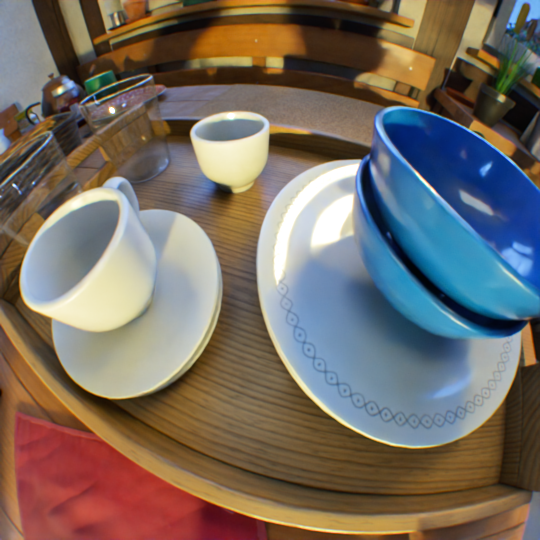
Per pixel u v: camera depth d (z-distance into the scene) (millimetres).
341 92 584
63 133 191
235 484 63
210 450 83
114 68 624
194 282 109
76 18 401
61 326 87
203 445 84
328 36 440
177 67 653
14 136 466
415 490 66
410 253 62
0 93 320
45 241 68
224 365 107
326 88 589
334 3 330
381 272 74
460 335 58
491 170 81
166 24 491
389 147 53
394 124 83
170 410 92
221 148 127
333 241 128
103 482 67
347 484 73
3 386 80
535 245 60
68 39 472
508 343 82
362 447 83
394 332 99
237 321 120
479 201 92
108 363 84
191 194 175
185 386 99
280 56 534
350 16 389
